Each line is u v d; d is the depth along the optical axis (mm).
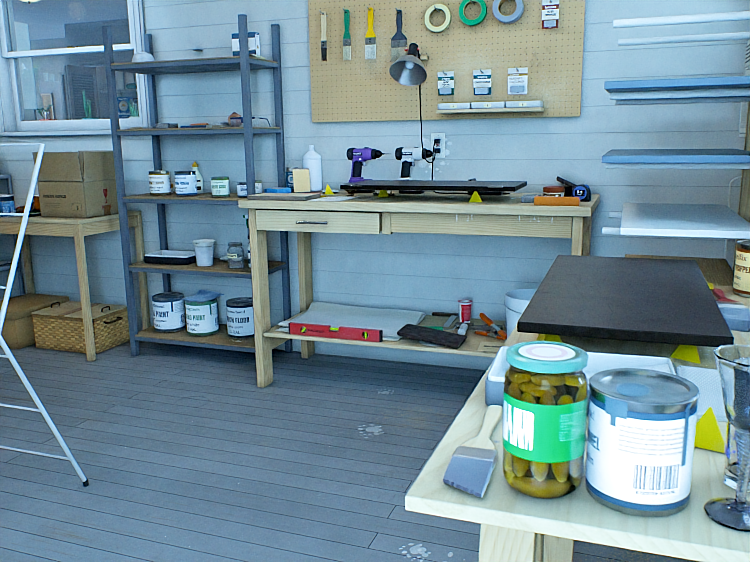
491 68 3201
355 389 3281
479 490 771
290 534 2091
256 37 3471
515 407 752
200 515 2204
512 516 742
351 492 2333
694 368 1112
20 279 4447
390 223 2947
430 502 772
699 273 1631
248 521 2165
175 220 3982
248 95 3294
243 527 2133
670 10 2931
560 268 1715
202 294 3853
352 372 3518
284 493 2333
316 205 3003
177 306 3841
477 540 2046
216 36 3668
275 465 2533
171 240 4019
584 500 767
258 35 3486
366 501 2274
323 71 3480
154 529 2129
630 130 3075
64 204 3713
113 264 4199
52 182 3711
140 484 2408
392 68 3189
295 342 3873
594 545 2013
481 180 3342
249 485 2390
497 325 3262
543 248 3307
